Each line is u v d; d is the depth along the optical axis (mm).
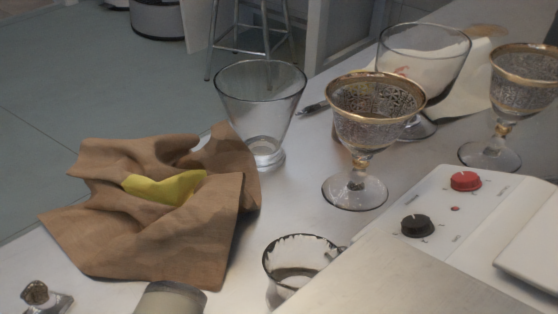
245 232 563
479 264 440
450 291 323
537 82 510
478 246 455
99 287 508
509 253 424
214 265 510
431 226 483
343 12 2023
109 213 572
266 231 564
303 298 319
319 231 564
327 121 720
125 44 2625
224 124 588
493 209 492
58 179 1845
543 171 638
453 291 323
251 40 2654
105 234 549
